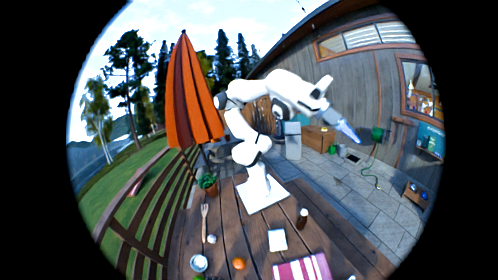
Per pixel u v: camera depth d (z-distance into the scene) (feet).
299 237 1.317
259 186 2.170
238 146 1.840
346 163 6.070
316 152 8.406
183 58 2.760
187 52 2.697
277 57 12.623
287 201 2.062
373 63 2.944
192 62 2.912
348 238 1.369
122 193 1.164
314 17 3.901
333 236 1.619
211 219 1.814
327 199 4.102
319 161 7.144
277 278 0.675
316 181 5.427
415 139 1.508
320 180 5.410
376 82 3.350
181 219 2.645
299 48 8.383
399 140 2.686
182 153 5.895
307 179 5.770
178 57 2.601
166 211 2.776
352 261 0.768
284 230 1.458
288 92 0.888
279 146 10.815
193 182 6.429
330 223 1.992
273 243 1.182
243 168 8.065
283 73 0.880
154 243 1.377
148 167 2.514
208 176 2.362
